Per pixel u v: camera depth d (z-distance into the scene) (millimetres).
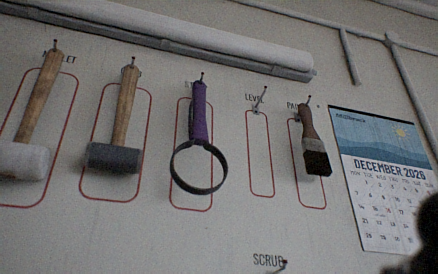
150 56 871
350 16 1346
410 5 1478
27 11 843
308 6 1295
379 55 1253
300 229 726
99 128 716
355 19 1344
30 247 562
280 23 1182
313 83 1058
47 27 869
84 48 822
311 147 790
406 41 1367
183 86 849
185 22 927
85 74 781
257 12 1177
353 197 852
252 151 801
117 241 605
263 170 781
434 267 272
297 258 688
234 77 921
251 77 991
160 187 684
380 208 858
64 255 570
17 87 713
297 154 837
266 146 822
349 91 1087
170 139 753
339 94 1065
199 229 660
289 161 818
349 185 870
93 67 799
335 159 864
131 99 722
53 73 704
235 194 725
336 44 1211
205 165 742
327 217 762
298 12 1211
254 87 922
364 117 1031
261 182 761
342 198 803
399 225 847
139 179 680
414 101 1136
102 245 595
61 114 709
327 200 788
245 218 702
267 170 784
